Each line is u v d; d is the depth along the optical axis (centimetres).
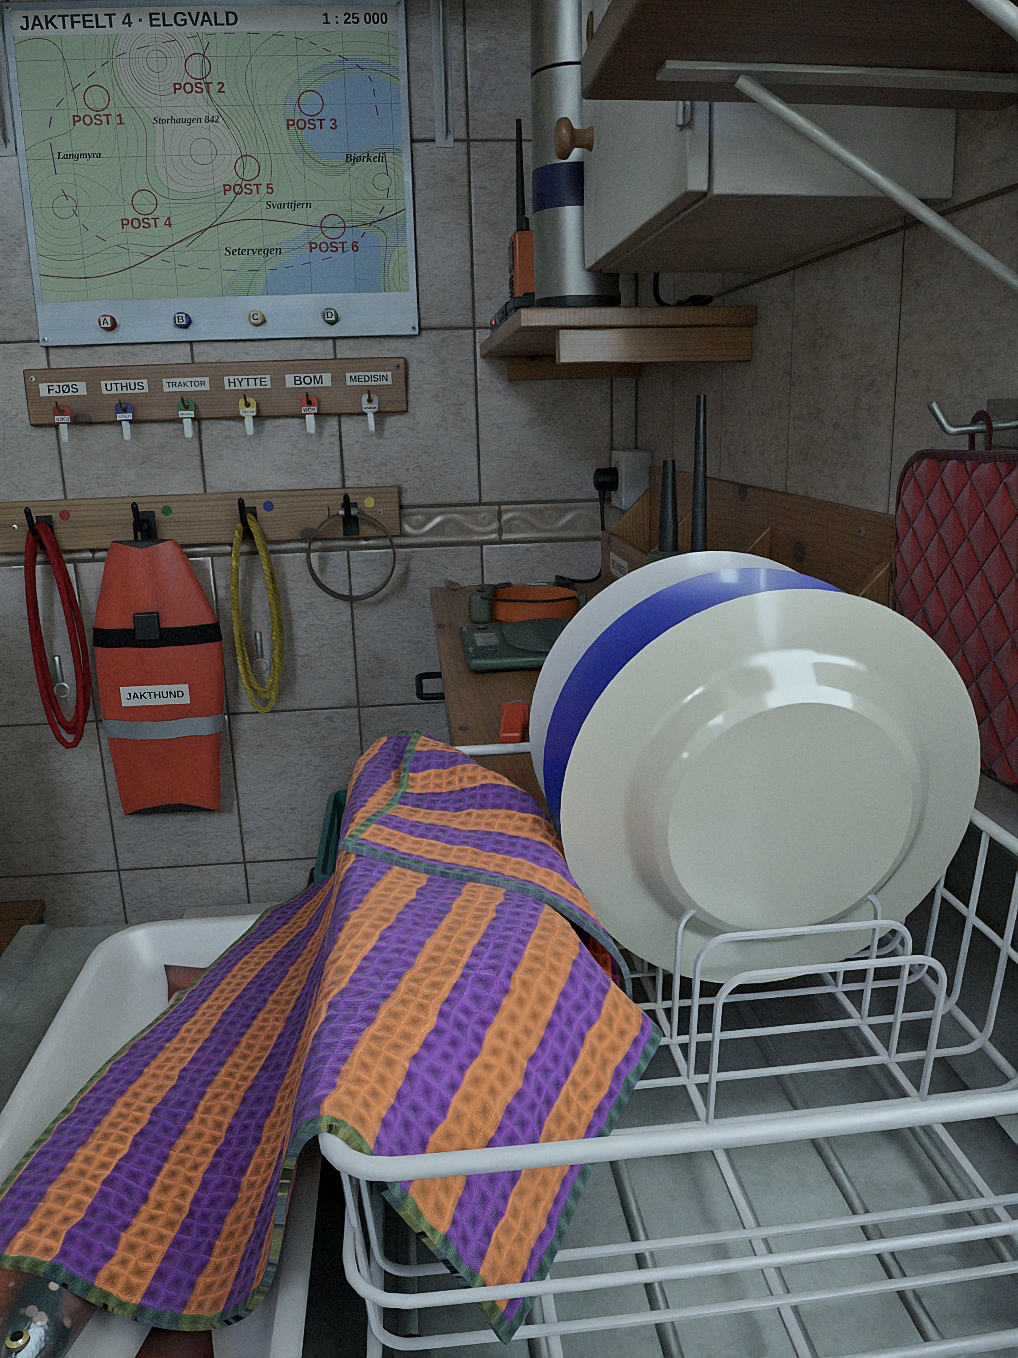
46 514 144.5
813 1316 34.8
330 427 147.5
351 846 43.0
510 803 47.7
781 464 94.5
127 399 141.8
